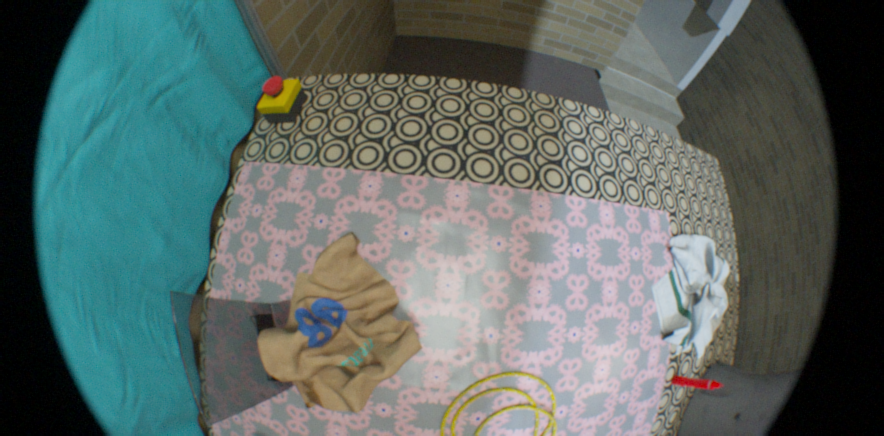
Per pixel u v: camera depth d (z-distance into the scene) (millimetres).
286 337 229
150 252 199
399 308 328
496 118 441
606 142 436
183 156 268
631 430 235
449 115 440
